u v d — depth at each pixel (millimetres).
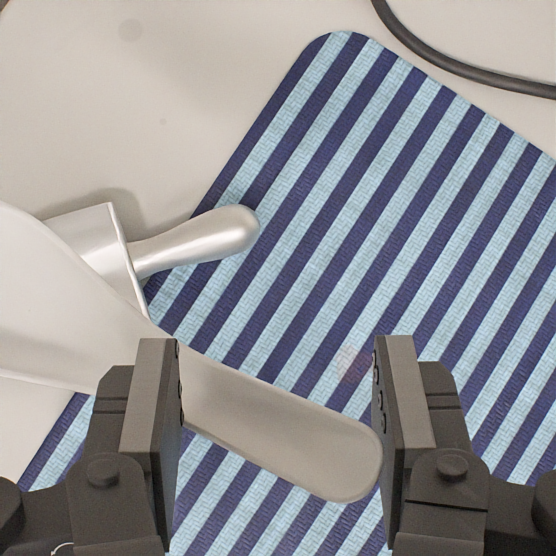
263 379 479
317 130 494
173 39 498
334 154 493
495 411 481
